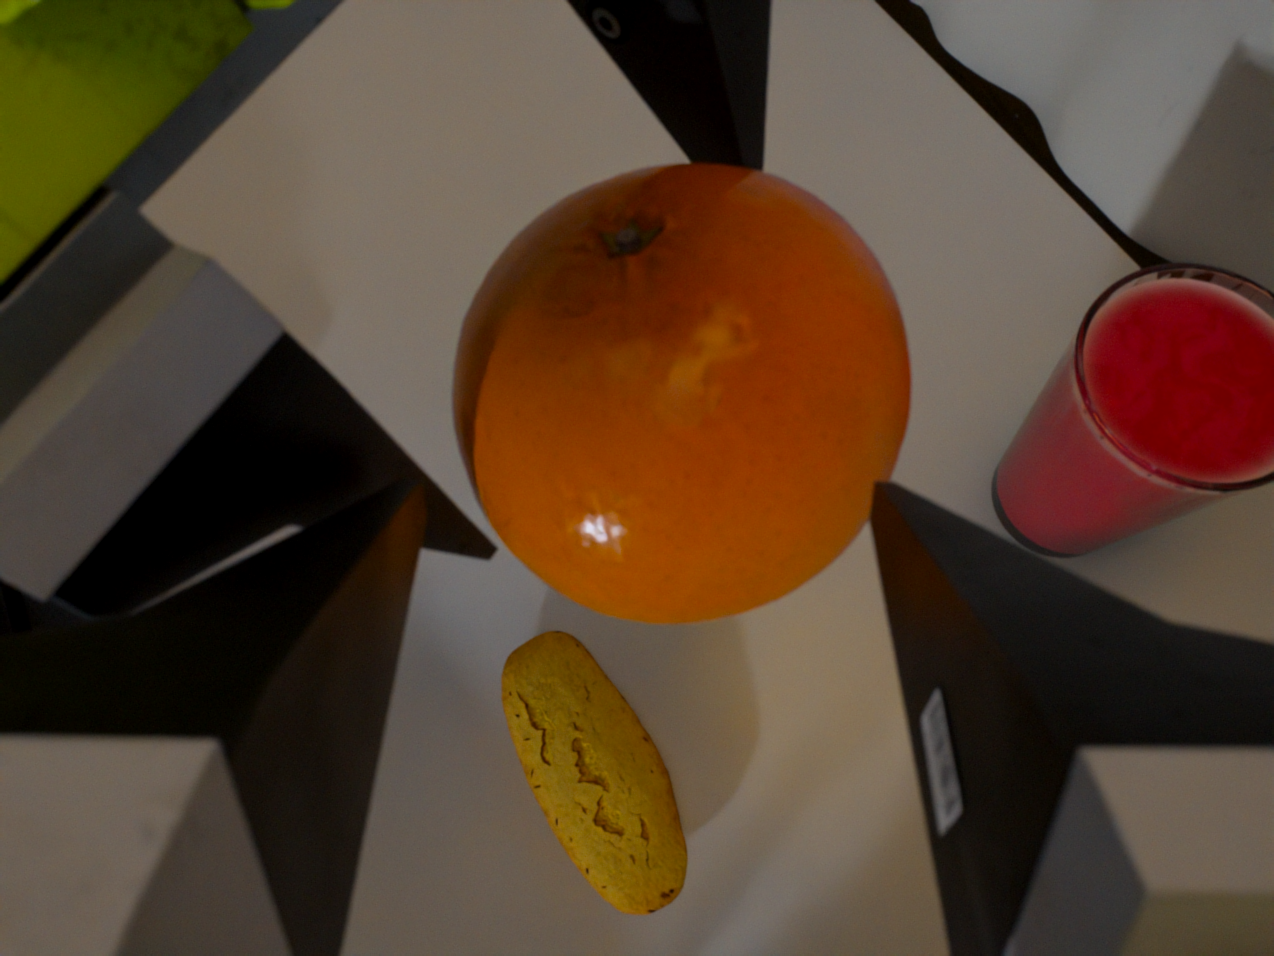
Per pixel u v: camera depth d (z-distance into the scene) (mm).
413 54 589
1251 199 459
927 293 522
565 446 132
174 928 60
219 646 81
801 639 466
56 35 94
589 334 130
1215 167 458
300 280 542
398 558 115
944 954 420
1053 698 73
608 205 141
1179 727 71
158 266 105
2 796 63
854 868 433
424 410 513
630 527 133
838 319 133
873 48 575
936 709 97
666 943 427
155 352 99
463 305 532
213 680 75
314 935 86
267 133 575
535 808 447
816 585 474
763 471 130
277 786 77
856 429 135
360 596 99
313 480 121
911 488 488
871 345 137
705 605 146
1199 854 59
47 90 95
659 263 132
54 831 60
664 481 129
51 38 94
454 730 460
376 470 129
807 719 454
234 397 108
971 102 559
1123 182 508
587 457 131
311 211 556
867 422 137
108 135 100
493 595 480
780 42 579
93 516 99
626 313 130
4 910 56
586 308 132
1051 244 528
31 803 62
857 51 575
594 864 421
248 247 550
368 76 585
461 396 148
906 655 109
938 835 97
